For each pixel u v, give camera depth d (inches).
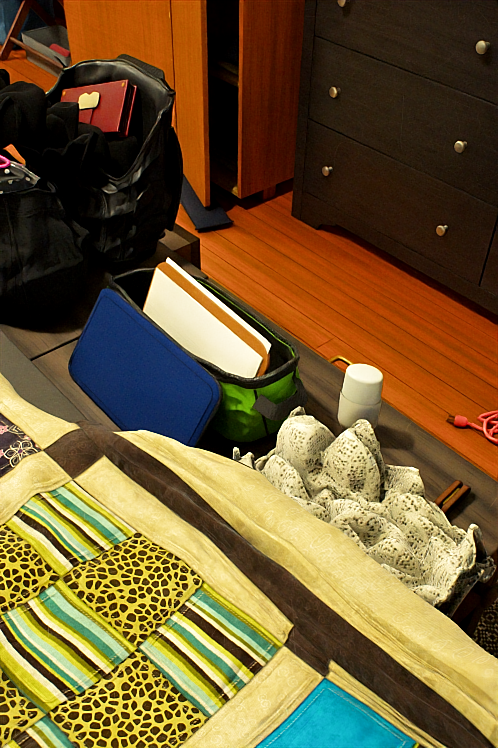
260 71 88.43
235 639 28.86
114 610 29.41
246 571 31.03
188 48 86.96
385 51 76.10
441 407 72.84
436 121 75.07
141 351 43.97
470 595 42.22
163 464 34.15
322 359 50.13
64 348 50.39
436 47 71.40
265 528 31.48
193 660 27.96
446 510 39.94
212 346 44.86
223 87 101.81
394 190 83.35
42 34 138.58
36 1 140.45
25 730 26.05
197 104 88.50
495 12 65.41
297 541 30.83
